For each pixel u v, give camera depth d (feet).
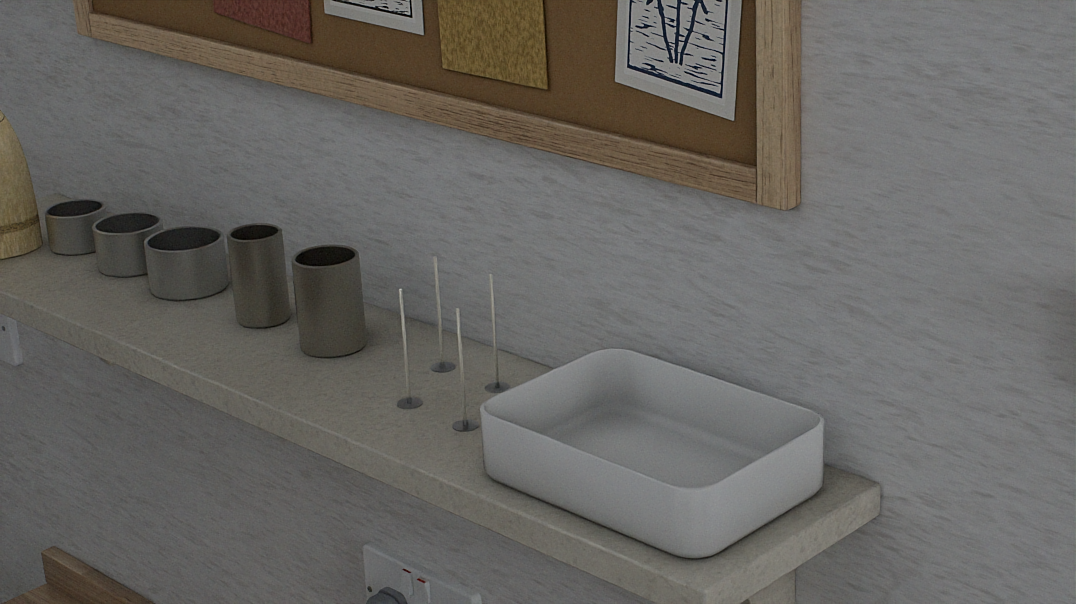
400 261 4.962
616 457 4.154
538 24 4.268
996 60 3.530
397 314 5.012
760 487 3.801
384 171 4.896
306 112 5.051
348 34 4.766
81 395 6.395
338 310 4.702
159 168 5.635
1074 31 3.399
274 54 4.996
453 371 4.647
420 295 4.947
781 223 4.014
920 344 3.853
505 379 4.593
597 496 3.845
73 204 5.625
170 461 6.111
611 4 4.110
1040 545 3.795
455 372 4.641
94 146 5.854
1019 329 3.674
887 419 3.973
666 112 4.093
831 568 4.214
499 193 4.610
